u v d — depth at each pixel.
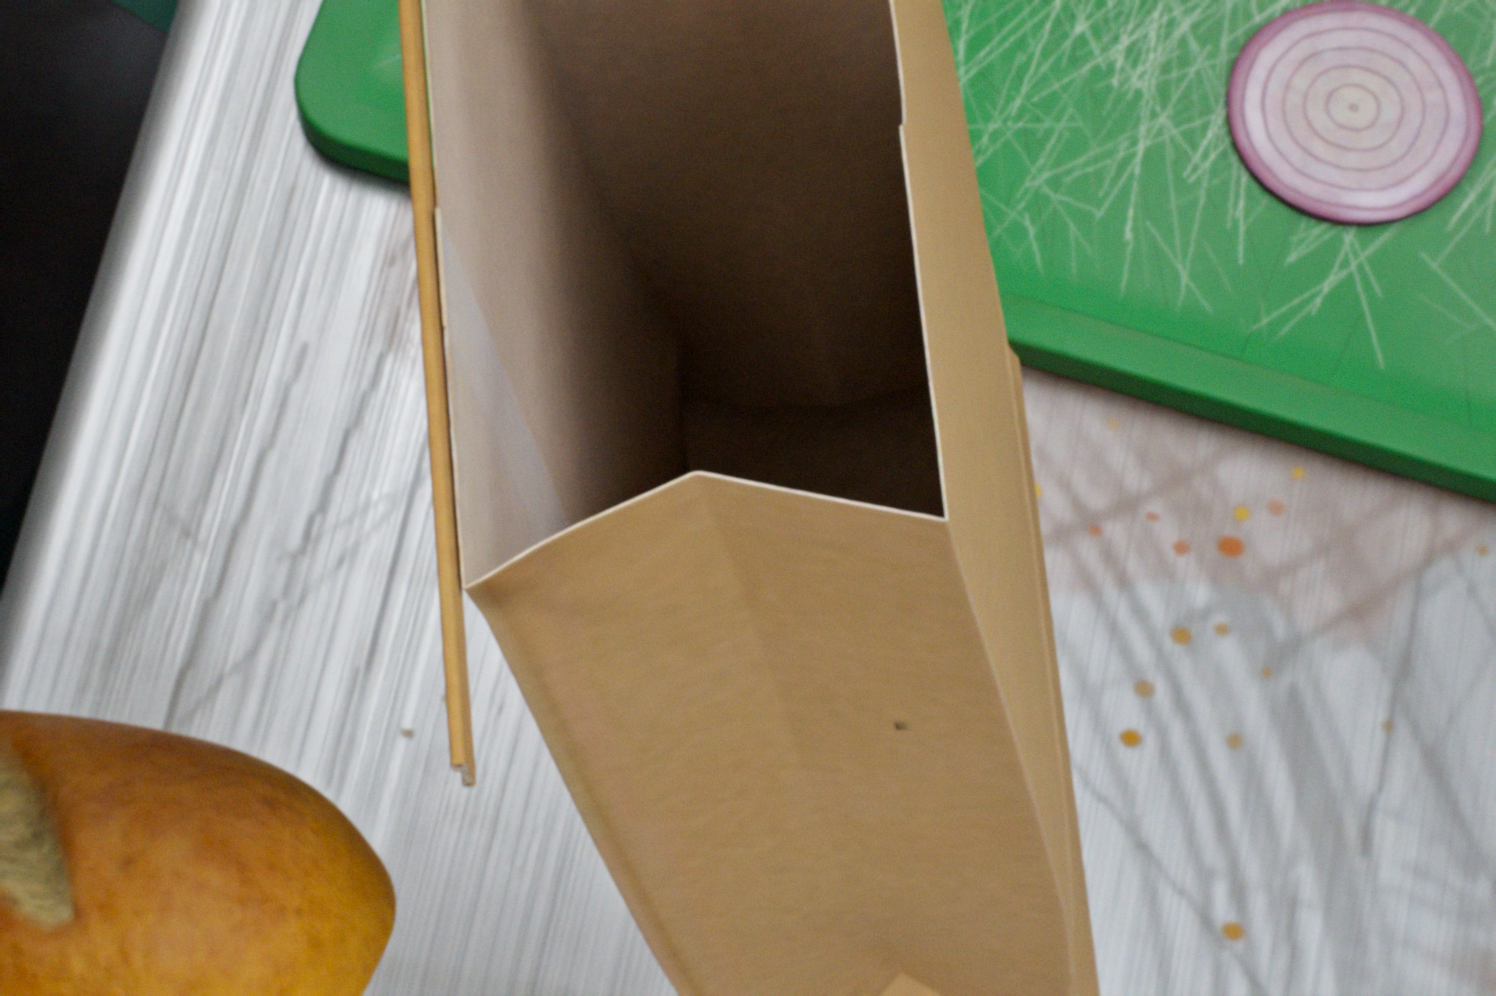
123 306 1.111
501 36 0.702
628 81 0.767
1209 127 1.122
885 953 0.794
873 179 0.804
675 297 0.845
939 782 0.674
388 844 1.053
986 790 0.675
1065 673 1.074
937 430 0.580
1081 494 1.094
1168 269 1.105
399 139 1.117
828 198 0.805
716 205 0.807
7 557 1.827
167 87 1.139
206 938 0.704
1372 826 1.059
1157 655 1.076
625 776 0.659
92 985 0.707
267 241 1.119
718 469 0.888
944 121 0.698
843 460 0.885
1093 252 1.107
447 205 0.614
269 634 1.075
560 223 0.749
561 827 1.055
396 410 1.100
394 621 1.077
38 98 1.874
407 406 1.101
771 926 0.731
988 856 0.703
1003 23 1.134
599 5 0.742
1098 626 1.079
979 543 0.630
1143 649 1.077
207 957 0.704
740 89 0.769
